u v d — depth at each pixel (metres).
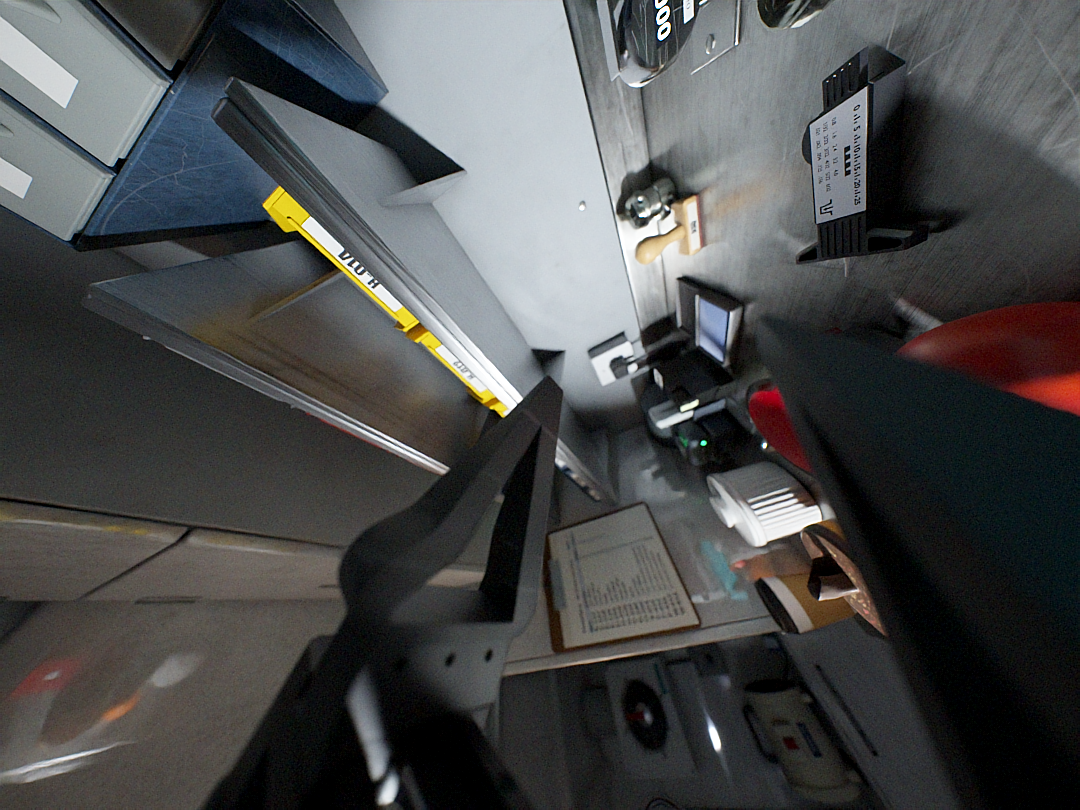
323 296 0.276
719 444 0.399
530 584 0.066
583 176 0.285
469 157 0.259
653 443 0.643
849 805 0.825
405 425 0.302
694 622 0.394
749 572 0.408
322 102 0.181
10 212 0.136
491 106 0.236
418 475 0.513
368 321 0.324
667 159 0.257
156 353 0.263
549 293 0.382
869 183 0.116
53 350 0.210
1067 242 0.085
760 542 0.308
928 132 0.101
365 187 0.154
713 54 0.162
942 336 0.098
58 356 0.211
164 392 0.256
